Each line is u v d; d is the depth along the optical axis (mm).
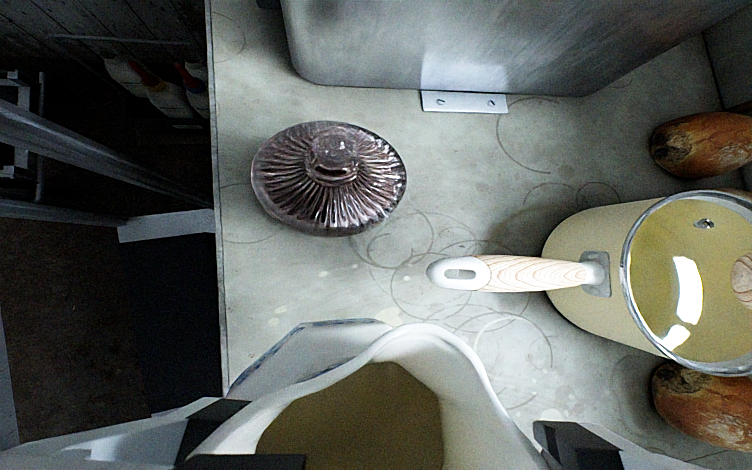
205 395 762
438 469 86
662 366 281
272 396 51
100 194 1002
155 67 984
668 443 273
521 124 292
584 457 51
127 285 764
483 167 277
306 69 236
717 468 279
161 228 889
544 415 254
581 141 304
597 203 296
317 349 84
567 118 304
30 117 289
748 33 324
